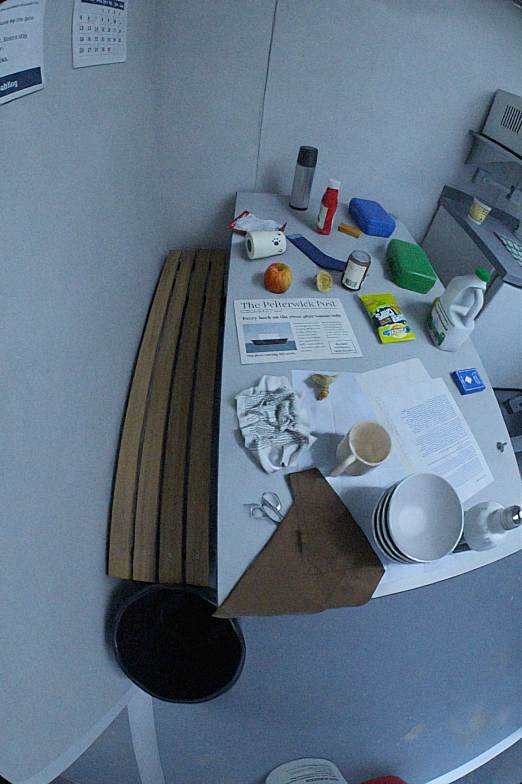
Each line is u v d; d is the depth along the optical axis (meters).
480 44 0.396
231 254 0.873
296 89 0.762
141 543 0.707
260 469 0.550
